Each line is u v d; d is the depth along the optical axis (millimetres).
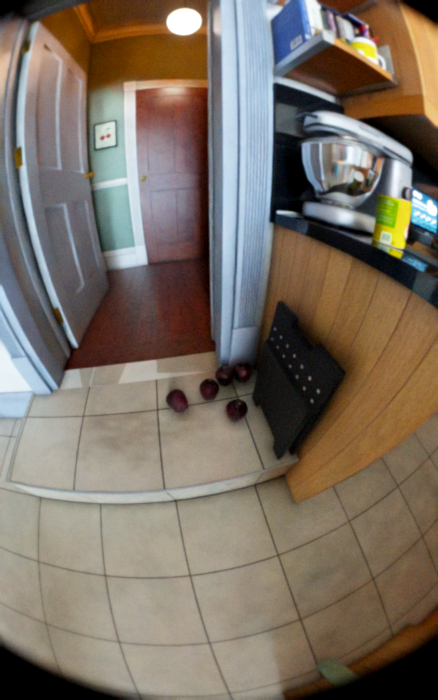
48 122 506
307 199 563
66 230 972
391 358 280
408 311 238
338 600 235
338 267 386
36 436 626
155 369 978
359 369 362
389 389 284
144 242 2084
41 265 768
